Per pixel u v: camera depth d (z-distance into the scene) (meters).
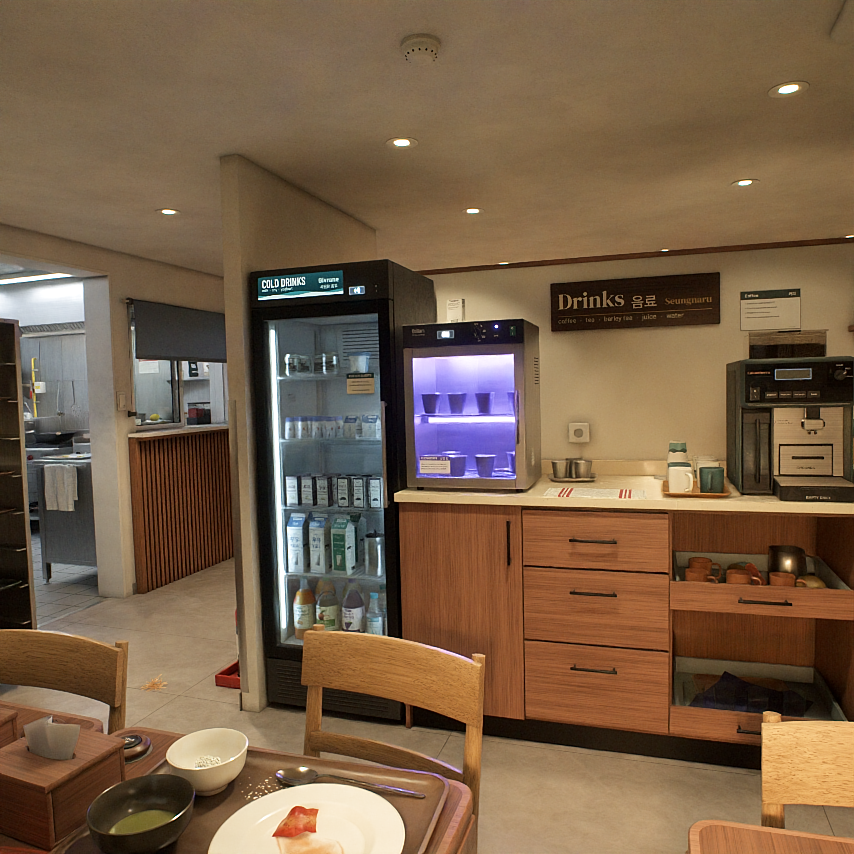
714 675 2.542
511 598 2.342
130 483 4.297
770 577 2.150
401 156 2.642
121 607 4.053
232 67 1.870
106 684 1.281
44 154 2.481
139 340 4.294
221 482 5.124
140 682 2.975
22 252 3.549
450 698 1.203
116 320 4.194
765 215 3.697
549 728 2.377
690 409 2.679
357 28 1.687
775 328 2.563
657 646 2.196
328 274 2.499
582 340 2.796
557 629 2.298
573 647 2.284
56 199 3.053
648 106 2.209
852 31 1.674
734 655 2.657
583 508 2.266
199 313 4.880
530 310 2.857
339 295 2.490
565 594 2.282
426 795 0.882
